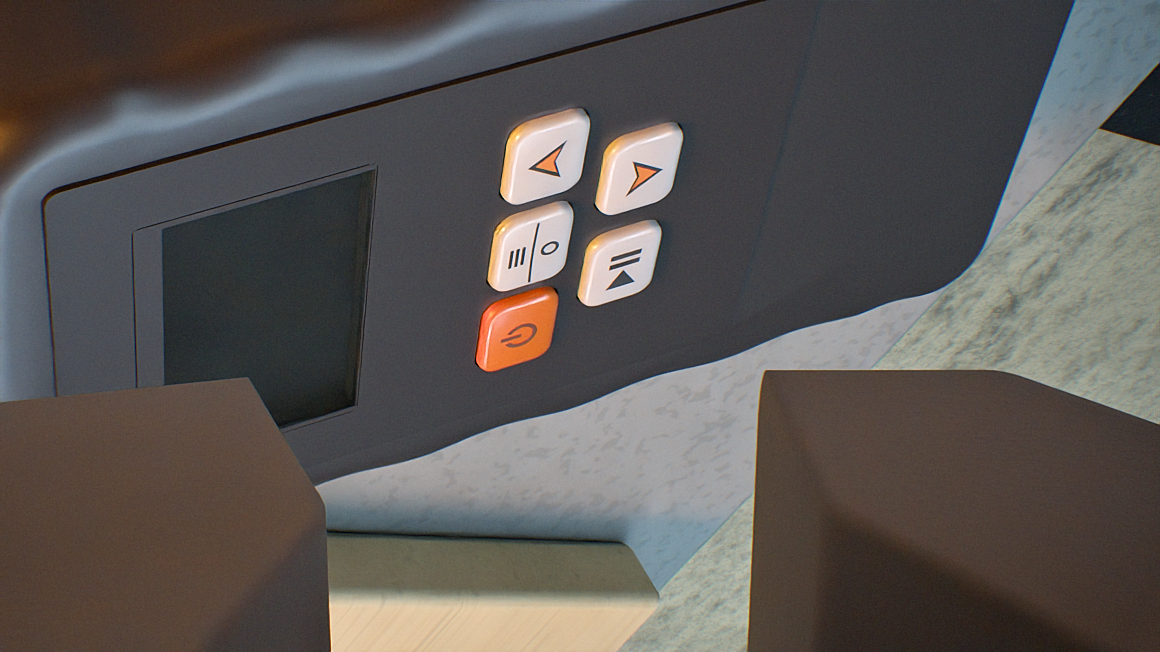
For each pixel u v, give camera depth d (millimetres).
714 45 220
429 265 226
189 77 197
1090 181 2181
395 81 205
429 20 203
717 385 332
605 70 216
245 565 87
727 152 233
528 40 209
